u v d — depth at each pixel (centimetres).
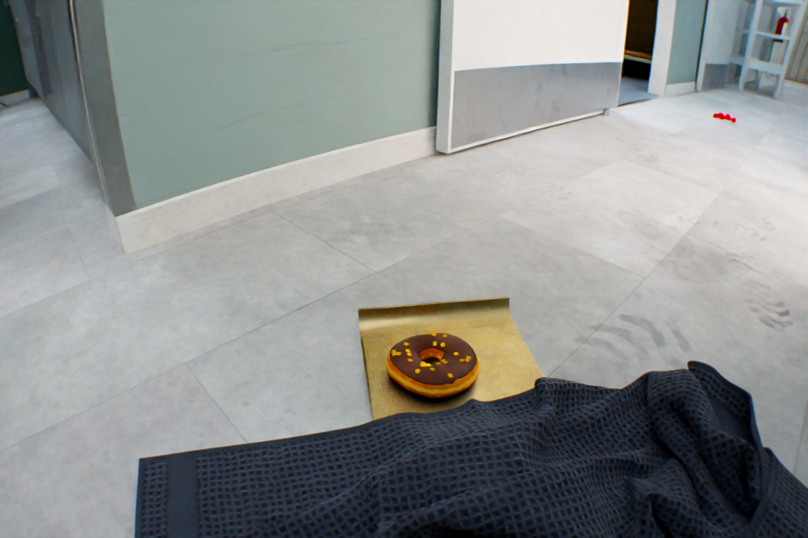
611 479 37.9
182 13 66.1
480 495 32.5
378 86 100.8
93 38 57.9
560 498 33.0
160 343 56.6
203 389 50.2
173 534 34.4
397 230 83.3
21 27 191.8
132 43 62.8
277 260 74.4
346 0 85.8
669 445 39.4
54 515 34.3
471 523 31.6
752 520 30.5
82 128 82.0
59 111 114.1
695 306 63.6
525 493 32.6
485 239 80.7
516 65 122.1
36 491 36.1
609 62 160.6
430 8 101.0
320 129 95.3
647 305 64.1
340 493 38.1
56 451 40.6
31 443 40.9
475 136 121.8
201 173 81.2
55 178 114.0
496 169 111.4
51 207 95.9
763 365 51.7
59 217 90.7
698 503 34.1
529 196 97.5
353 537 35.3
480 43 108.9
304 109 90.7
